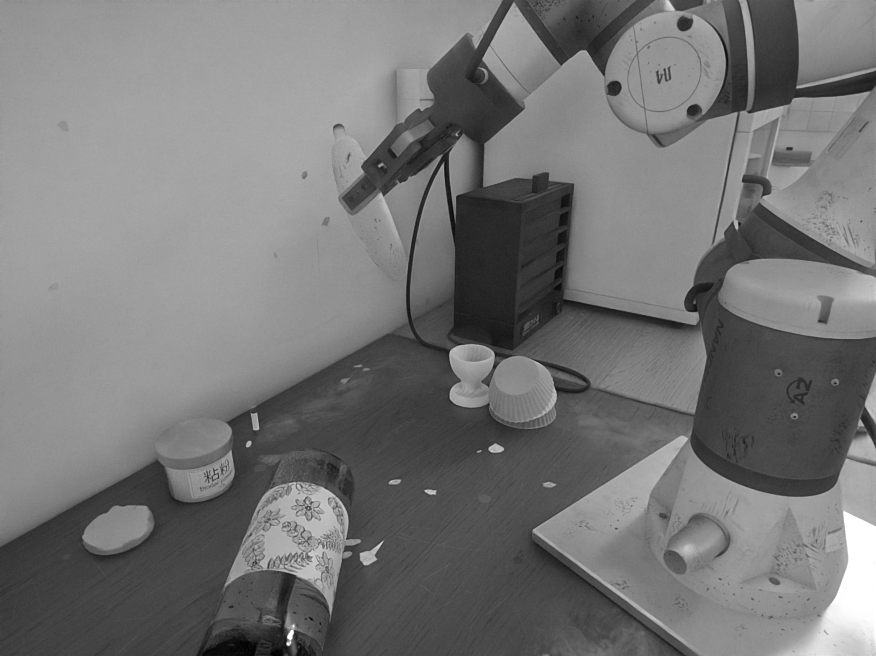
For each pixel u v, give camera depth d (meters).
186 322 0.548
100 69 0.437
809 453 0.348
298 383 0.685
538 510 0.486
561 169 0.845
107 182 0.459
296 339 0.676
